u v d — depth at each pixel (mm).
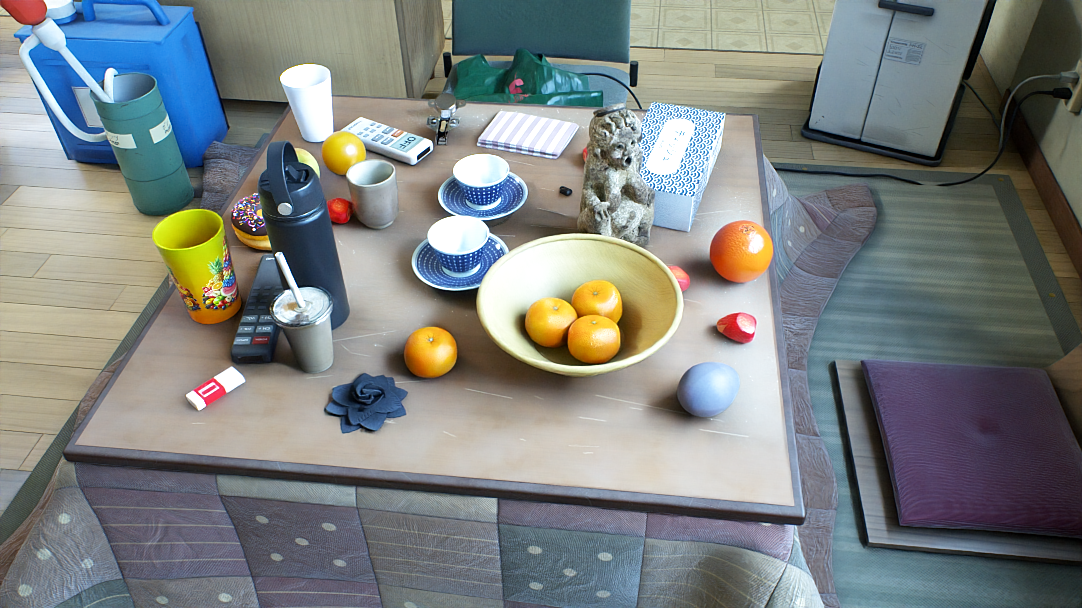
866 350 1605
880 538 1297
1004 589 1256
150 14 1961
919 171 2022
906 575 1273
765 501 916
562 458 960
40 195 2003
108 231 1902
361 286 1175
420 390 1036
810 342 1596
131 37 1878
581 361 1060
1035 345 1609
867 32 1934
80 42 1884
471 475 945
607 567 984
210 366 1070
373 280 1184
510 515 947
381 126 1436
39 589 1049
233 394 1036
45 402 1543
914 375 1471
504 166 1282
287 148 1004
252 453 971
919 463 1338
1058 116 1906
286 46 2058
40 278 1791
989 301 1697
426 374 1034
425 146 1395
